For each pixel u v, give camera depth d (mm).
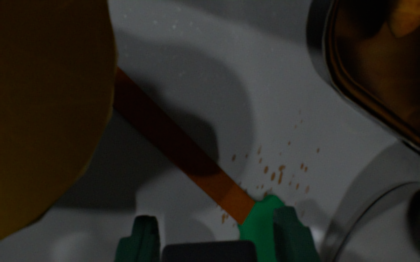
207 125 328
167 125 303
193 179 317
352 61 406
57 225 272
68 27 134
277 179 370
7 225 128
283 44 364
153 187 307
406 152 470
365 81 418
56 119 134
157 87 303
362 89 415
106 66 141
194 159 317
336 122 406
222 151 337
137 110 290
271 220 360
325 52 362
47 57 131
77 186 277
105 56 141
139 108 291
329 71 366
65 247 276
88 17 137
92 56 139
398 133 424
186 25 312
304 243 228
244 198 344
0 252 255
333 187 410
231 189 337
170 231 317
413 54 458
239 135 345
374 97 426
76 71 136
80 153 139
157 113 298
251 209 348
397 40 441
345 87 380
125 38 288
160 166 309
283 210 257
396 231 390
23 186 130
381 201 429
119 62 287
